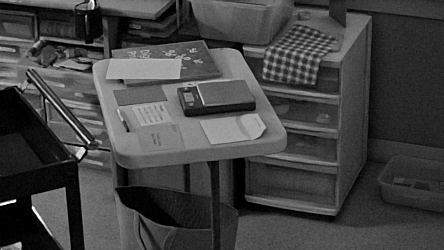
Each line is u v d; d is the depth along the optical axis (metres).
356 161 4.286
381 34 4.313
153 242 3.553
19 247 3.184
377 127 4.481
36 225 3.268
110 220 4.166
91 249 3.994
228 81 3.376
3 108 3.155
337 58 3.815
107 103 3.338
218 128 3.178
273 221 4.142
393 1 4.225
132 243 3.641
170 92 3.397
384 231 4.066
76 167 2.768
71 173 2.764
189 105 3.250
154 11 3.877
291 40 3.930
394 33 4.293
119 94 3.388
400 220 4.129
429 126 4.401
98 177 4.451
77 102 4.409
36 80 3.083
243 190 4.255
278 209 4.216
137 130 3.181
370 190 4.326
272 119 3.228
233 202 4.154
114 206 4.254
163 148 3.082
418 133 4.430
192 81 3.464
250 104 3.263
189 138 3.133
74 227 2.832
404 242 3.998
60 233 4.090
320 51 3.847
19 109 3.163
